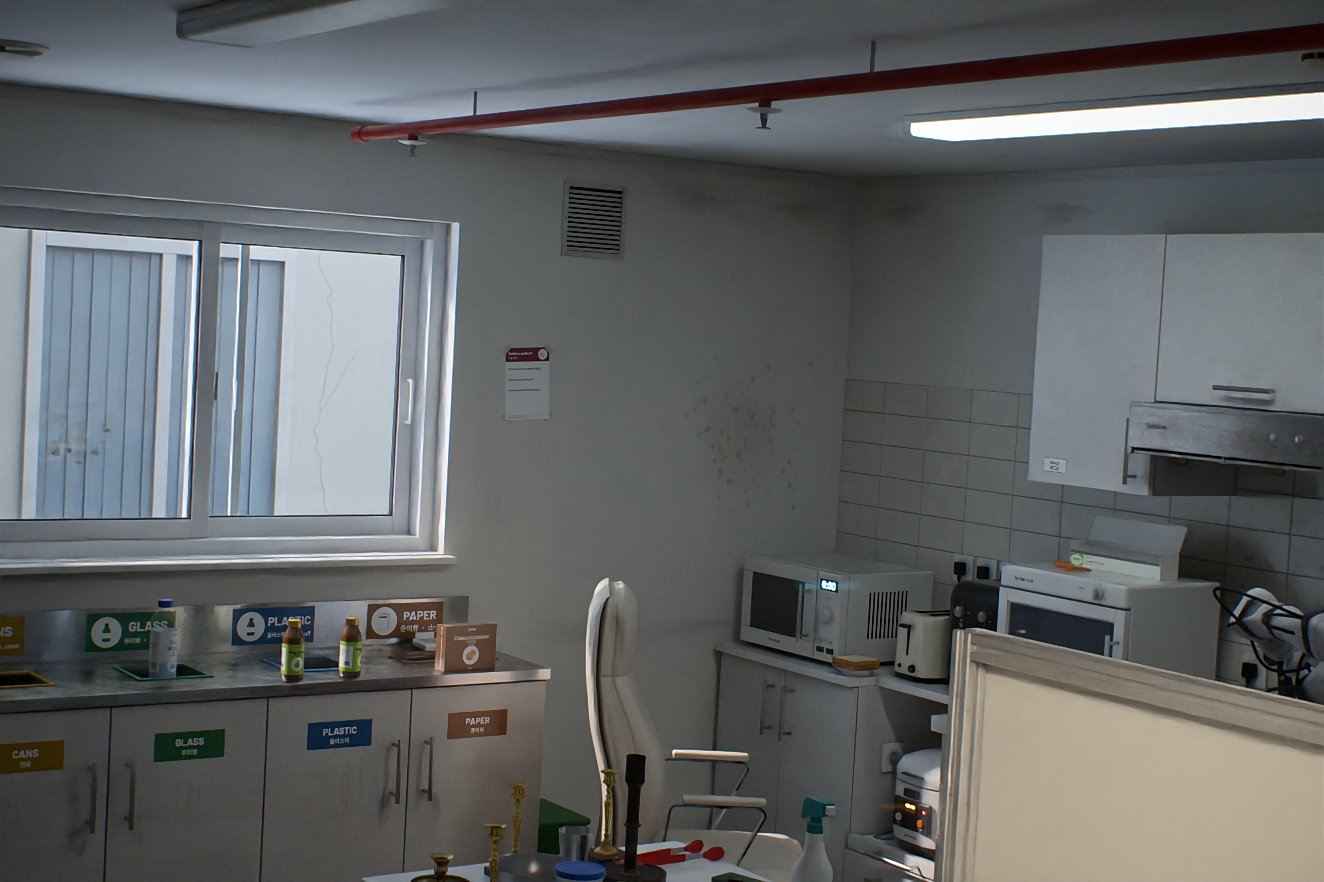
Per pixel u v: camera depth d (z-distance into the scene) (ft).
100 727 15.935
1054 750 4.869
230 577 18.104
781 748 20.224
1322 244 15.514
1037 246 19.536
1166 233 18.215
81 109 17.046
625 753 16.948
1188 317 16.582
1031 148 17.387
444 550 19.291
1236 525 17.511
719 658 21.204
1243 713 4.338
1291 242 15.751
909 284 21.046
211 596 18.018
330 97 16.347
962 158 18.708
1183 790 4.540
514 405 19.593
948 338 20.547
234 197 17.856
